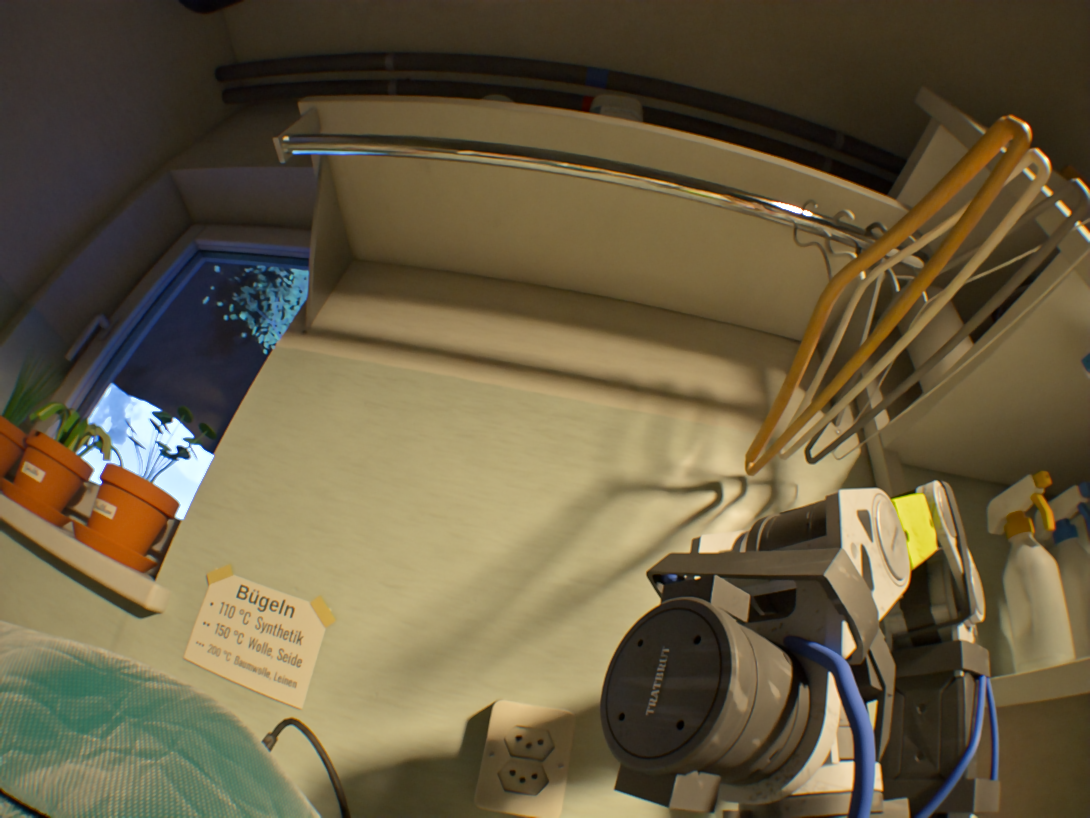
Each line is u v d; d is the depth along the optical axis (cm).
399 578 43.5
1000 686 25.7
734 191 42.1
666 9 82.6
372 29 94.2
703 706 10.4
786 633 14.0
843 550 13.4
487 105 46.4
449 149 43.1
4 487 39.9
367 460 50.4
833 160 95.8
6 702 8.8
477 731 36.1
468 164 52.9
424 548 45.5
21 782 6.7
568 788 33.7
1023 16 52.8
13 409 51.4
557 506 49.4
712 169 47.9
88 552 36.7
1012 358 35.1
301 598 41.1
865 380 35.5
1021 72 63.4
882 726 12.6
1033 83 63.7
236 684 35.3
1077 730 31.9
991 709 18.5
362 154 44.5
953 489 54.0
